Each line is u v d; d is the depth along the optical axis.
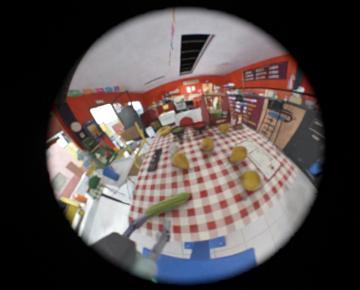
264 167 0.147
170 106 2.368
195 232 0.086
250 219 0.065
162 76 2.161
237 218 0.084
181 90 3.860
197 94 4.130
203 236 0.073
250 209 0.085
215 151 0.288
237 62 1.087
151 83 2.552
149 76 1.746
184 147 0.365
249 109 1.246
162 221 0.117
